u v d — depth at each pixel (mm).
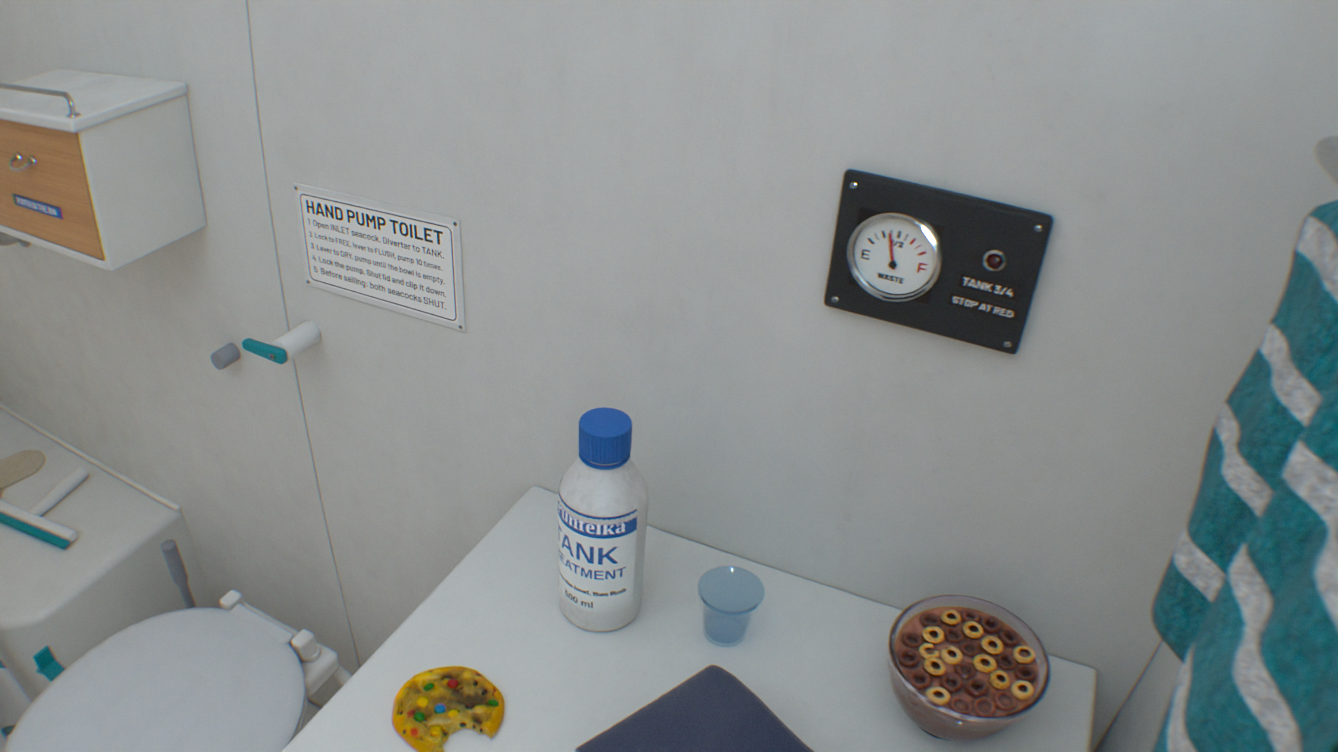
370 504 1075
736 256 699
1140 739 648
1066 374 623
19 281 1267
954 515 721
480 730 649
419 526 1050
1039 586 715
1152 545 651
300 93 816
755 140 647
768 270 693
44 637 1121
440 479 989
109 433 1340
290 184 879
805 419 742
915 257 622
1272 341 396
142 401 1233
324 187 859
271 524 1215
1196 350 569
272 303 980
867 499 752
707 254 710
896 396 694
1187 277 550
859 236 634
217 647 1081
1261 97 476
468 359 880
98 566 1205
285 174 875
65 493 1322
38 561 1196
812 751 602
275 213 909
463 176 778
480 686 681
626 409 821
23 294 1279
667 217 710
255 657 1076
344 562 1170
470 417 919
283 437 1095
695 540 862
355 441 1028
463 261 824
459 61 723
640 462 845
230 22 813
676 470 830
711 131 658
